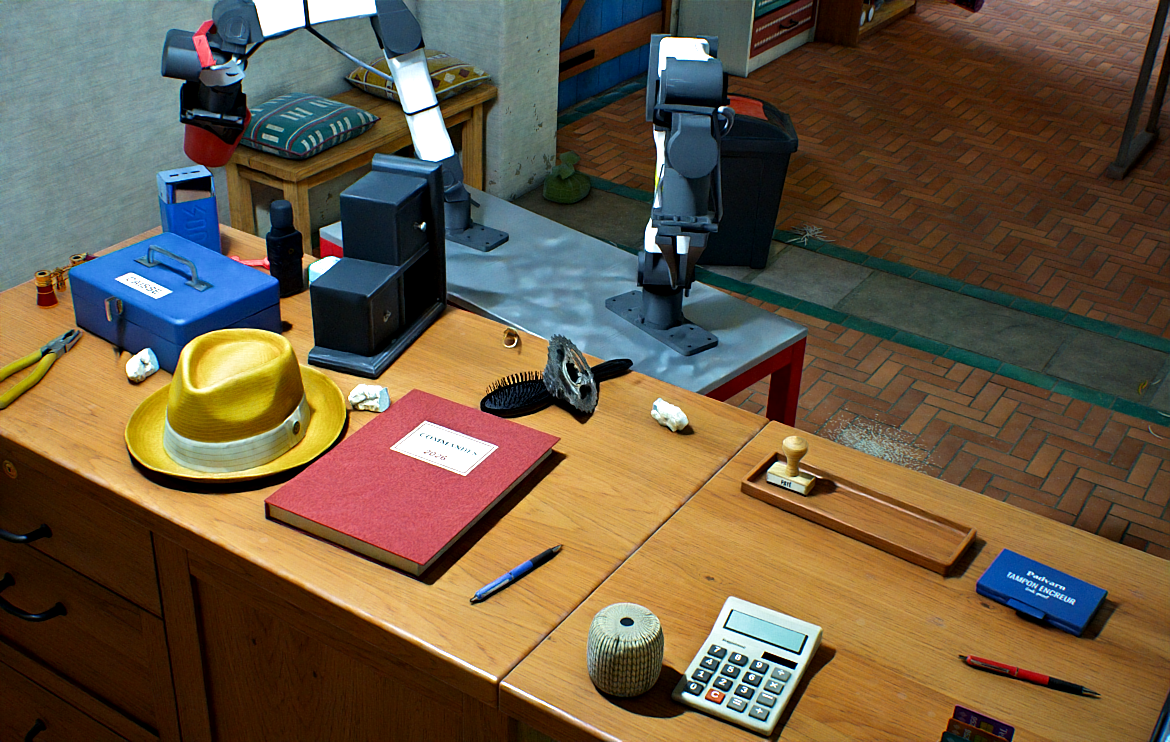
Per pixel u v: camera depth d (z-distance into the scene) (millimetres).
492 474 1640
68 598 1877
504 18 4377
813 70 6153
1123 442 3533
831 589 1518
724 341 2083
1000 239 4619
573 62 5460
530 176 4792
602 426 1791
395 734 1568
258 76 4024
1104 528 3201
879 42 6574
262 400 1661
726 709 1332
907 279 4320
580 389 1838
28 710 2099
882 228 4662
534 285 2222
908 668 1412
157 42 3672
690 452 1746
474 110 4423
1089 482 3370
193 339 1831
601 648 1330
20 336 1937
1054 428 3579
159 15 3650
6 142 3371
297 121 3828
